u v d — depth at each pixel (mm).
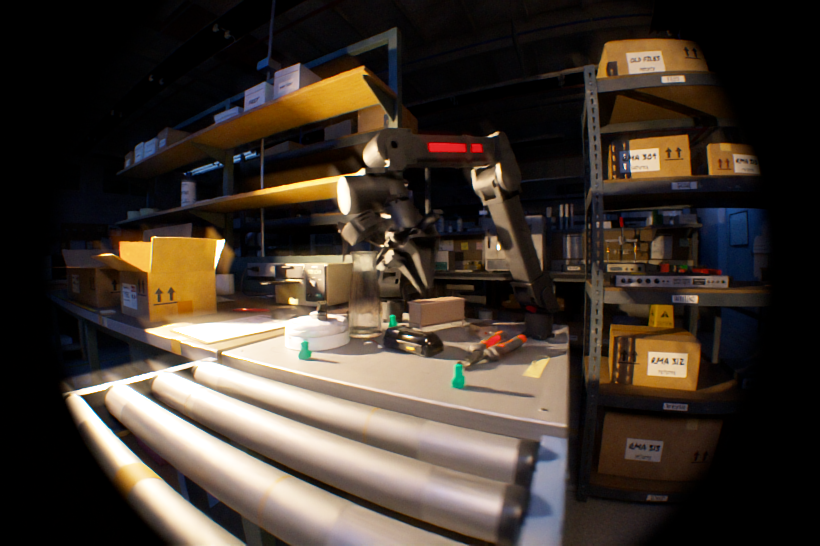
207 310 1039
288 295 1248
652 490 1112
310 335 638
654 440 1186
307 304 1203
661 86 1071
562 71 3136
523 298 706
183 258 956
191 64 2725
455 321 820
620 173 1234
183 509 205
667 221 3075
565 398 403
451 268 3626
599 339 1210
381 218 514
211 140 1687
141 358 913
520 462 290
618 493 1175
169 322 895
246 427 357
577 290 6663
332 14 3269
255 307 1204
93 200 5406
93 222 5443
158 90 3079
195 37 2369
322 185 1230
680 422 1140
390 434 353
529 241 669
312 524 213
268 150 2237
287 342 663
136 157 2029
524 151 7915
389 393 440
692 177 1041
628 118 1493
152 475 240
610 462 1266
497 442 312
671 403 1091
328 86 1202
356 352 628
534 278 679
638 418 1219
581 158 8096
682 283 1143
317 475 303
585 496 1234
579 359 3162
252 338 730
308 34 3580
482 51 3522
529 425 354
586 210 1602
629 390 1196
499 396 419
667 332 1307
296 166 2243
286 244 5698
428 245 511
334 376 500
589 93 1185
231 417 373
